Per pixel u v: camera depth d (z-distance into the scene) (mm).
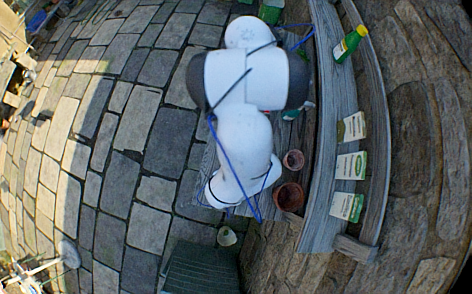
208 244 1503
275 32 366
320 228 386
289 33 1022
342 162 397
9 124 1812
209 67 241
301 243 379
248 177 305
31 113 1842
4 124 1653
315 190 411
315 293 368
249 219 1555
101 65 1954
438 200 99
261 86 226
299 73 208
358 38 358
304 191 715
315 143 792
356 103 467
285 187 795
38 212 1509
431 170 141
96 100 1840
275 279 683
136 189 1623
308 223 392
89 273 1365
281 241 808
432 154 146
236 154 248
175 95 1830
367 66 388
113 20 2163
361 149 440
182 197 1608
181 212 1576
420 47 158
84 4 2399
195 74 248
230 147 247
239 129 240
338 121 443
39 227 1457
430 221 103
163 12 2145
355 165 338
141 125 1763
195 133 1741
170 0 2218
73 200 1578
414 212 162
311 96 849
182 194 1614
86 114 1804
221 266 1177
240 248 1490
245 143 236
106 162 1681
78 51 2047
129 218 1555
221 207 452
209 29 2038
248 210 788
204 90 252
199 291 803
